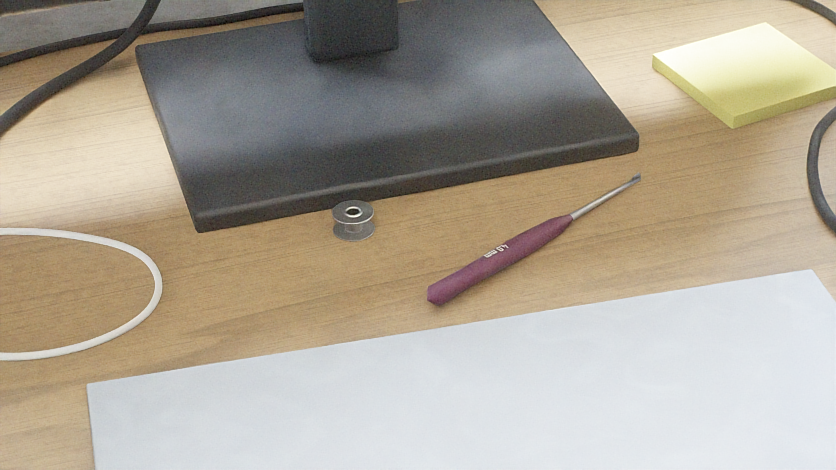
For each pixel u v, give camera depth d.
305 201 0.834
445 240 0.818
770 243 0.810
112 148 0.894
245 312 0.776
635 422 0.680
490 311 0.772
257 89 0.916
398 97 0.906
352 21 0.930
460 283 0.773
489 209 0.839
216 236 0.826
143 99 0.934
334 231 0.825
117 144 0.897
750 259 0.800
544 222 0.812
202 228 0.825
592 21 0.995
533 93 0.906
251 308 0.778
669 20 0.994
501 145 0.864
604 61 0.956
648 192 0.848
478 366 0.711
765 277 0.757
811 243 0.809
